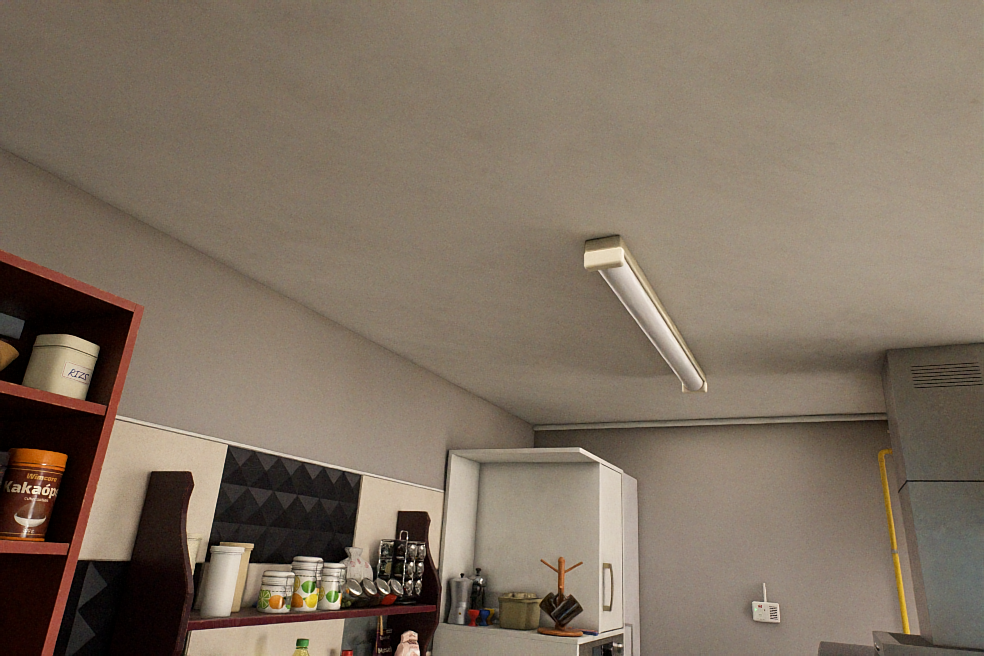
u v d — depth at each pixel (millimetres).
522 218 1464
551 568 2488
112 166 1359
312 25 959
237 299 1830
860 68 976
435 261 1705
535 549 2729
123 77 1093
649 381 2677
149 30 988
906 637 2036
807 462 3023
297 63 1037
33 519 1030
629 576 3022
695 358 2335
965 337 1997
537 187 1339
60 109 1186
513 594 2518
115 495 1447
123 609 1417
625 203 1377
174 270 1654
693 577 3071
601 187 1325
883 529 2808
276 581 1629
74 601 1351
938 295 1720
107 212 1507
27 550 1001
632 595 3035
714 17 902
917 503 1963
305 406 2032
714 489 3161
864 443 2948
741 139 1152
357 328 2257
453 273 1770
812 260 1574
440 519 2665
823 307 1842
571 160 1242
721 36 933
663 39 945
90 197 1474
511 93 1074
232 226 1584
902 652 1769
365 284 1880
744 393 2767
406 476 2492
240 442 1788
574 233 1516
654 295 1782
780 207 1356
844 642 2734
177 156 1309
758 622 2894
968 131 1096
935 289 1687
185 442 1621
